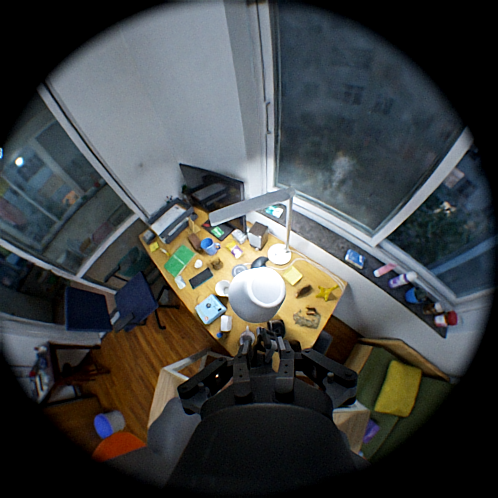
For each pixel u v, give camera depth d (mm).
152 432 221
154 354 1174
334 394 51
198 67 284
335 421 287
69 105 261
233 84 301
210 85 339
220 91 346
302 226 680
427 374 358
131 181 851
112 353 1172
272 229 863
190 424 307
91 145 519
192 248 916
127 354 1172
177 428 262
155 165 925
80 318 608
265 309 342
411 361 468
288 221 523
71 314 559
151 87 464
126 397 877
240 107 371
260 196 404
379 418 338
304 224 685
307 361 95
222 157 658
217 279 778
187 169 701
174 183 1158
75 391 700
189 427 292
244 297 360
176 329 1313
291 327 591
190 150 788
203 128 560
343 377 57
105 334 1311
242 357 114
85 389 847
